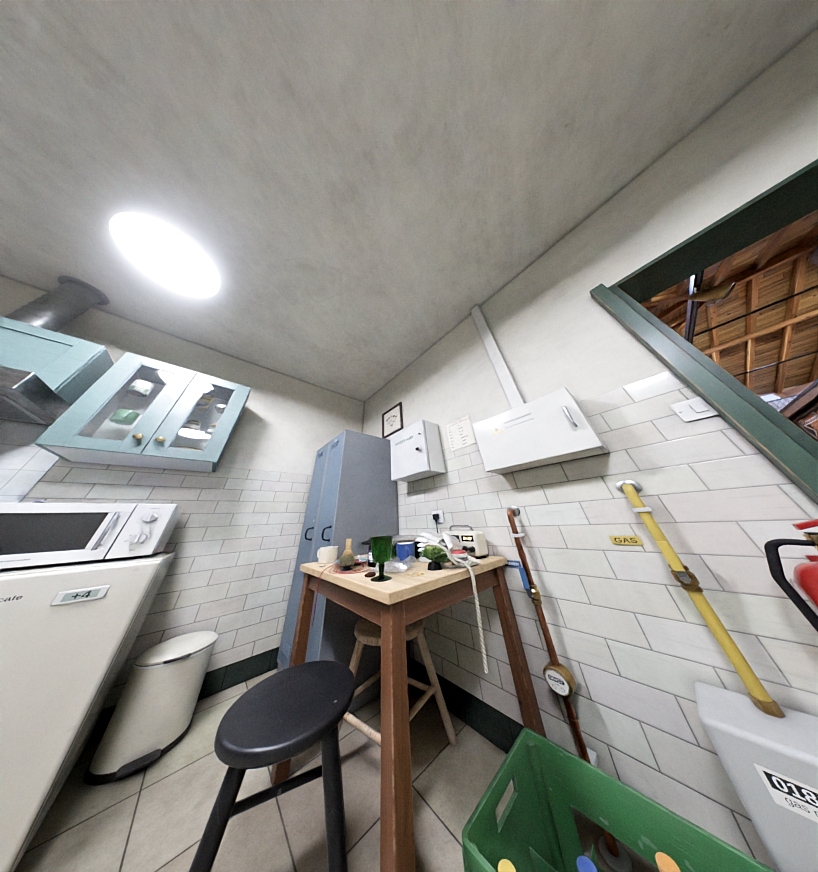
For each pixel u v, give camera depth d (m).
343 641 0.970
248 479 1.507
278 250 1.154
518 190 0.988
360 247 1.160
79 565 0.711
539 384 1.007
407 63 0.702
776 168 0.652
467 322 1.573
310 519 1.491
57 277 1.218
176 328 1.557
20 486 0.946
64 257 1.134
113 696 0.875
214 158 0.859
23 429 1.015
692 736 0.480
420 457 1.264
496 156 0.892
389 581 0.604
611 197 1.027
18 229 1.023
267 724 0.452
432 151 0.871
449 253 1.208
